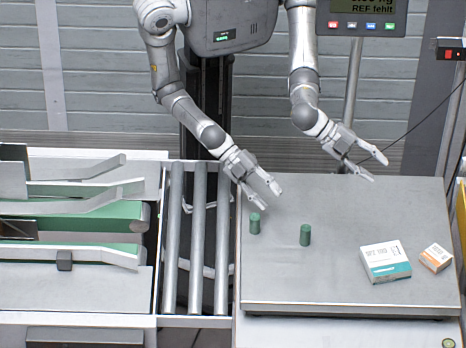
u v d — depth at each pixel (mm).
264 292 3418
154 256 4088
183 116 3663
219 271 3471
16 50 4425
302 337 3438
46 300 3388
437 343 3434
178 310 4429
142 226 3622
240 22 3615
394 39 4365
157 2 3498
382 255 3474
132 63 4460
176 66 3718
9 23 4338
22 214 3399
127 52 4424
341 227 3593
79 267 3473
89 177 3478
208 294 4288
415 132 4677
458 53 3559
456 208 3740
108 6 4280
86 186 3606
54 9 4290
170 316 3365
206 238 4325
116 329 3339
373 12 3317
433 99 4558
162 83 3741
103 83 4529
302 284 3441
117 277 3451
